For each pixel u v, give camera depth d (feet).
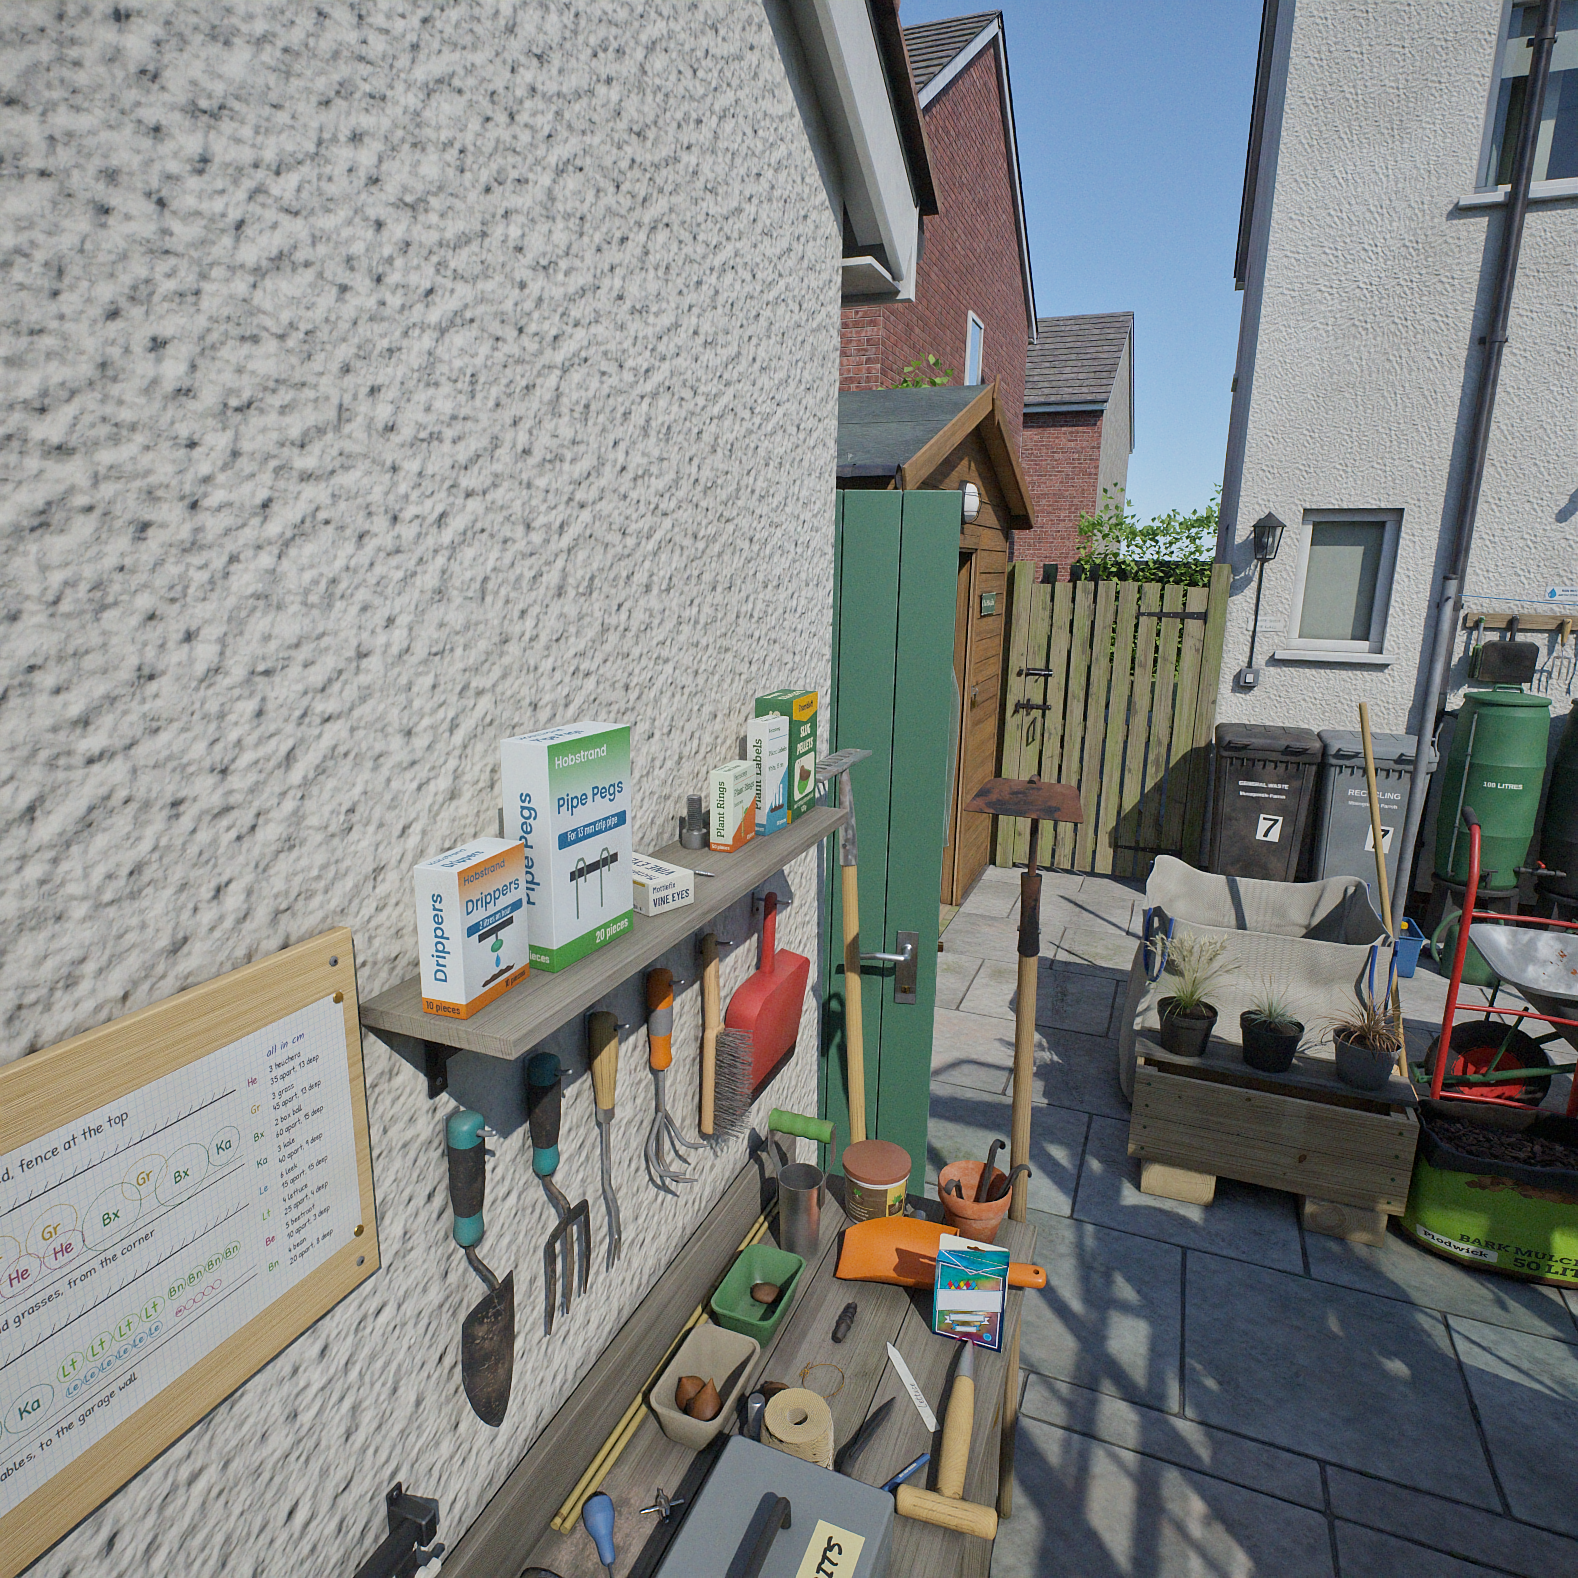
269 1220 2.339
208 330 2.027
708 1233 4.654
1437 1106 9.439
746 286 4.267
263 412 2.163
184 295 1.973
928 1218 5.290
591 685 3.460
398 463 2.537
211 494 2.069
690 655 4.124
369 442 2.443
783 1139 5.507
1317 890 12.096
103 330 1.837
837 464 11.189
